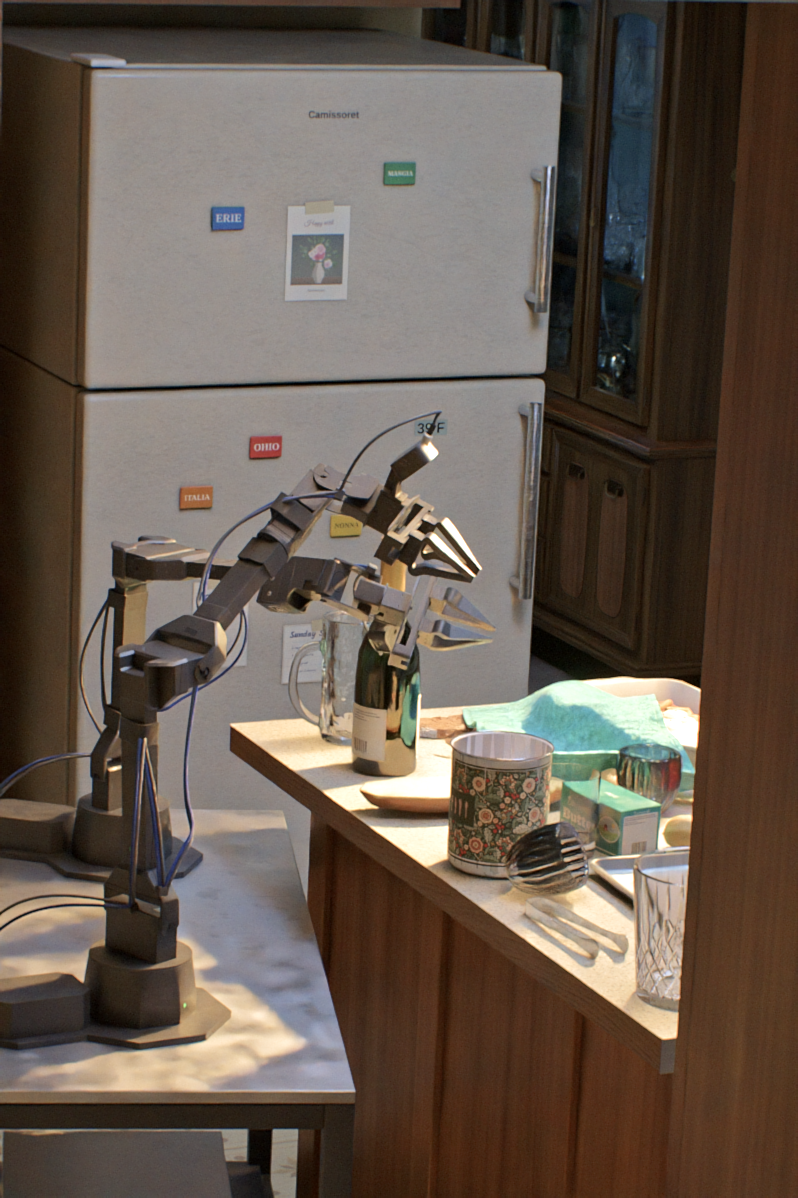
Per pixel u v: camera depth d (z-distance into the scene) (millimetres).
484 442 5987
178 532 5801
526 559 6011
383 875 4721
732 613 2461
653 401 8191
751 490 2425
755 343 2407
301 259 5762
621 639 8316
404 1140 4715
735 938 2488
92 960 4151
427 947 4574
